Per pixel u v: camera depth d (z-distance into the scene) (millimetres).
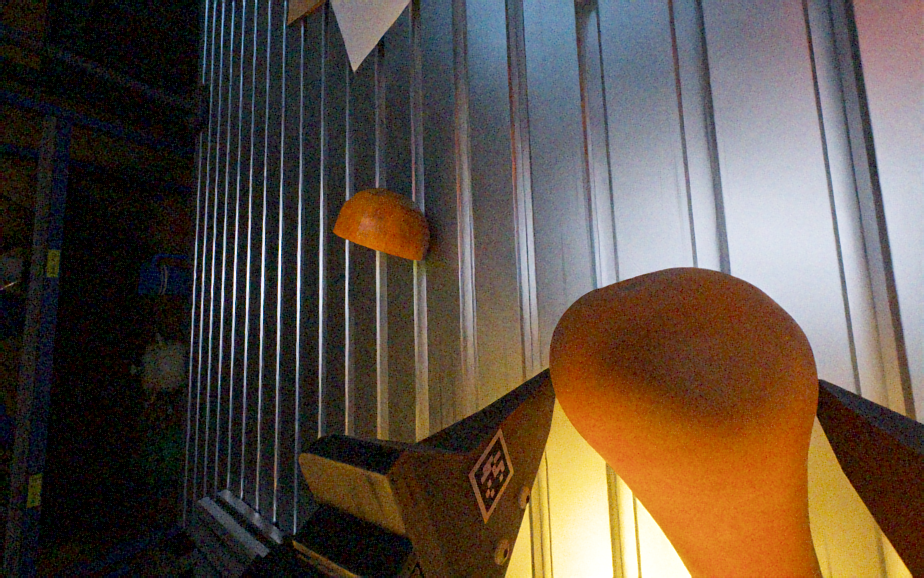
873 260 103
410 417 208
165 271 1041
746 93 119
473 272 200
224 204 423
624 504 145
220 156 441
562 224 157
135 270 1192
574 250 153
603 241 156
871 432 65
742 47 120
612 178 145
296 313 300
